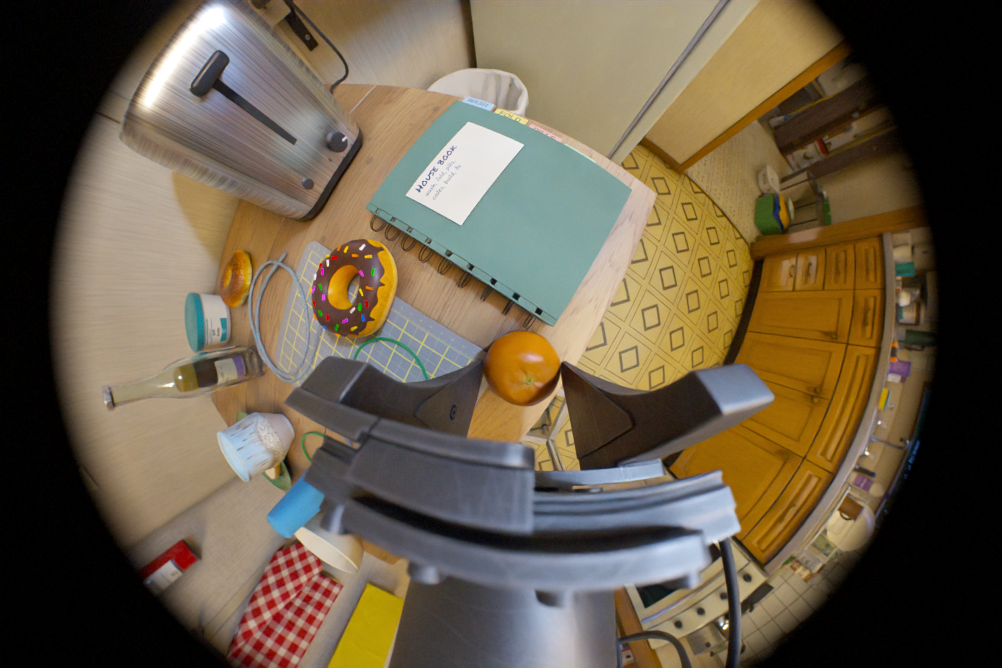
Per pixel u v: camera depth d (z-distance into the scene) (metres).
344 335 0.138
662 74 0.197
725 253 0.836
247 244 0.178
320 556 0.133
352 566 0.139
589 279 0.162
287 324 0.175
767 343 0.583
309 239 0.171
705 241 0.843
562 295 0.145
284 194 0.116
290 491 0.139
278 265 0.173
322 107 0.094
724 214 0.817
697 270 0.856
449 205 0.144
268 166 0.087
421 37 0.234
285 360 0.178
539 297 0.146
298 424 0.185
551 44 0.255
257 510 0.244
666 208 0.850
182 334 0.137
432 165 0.143
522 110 0.366
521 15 0.199
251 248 0.177
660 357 0.891
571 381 0.105
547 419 0.932
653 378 0.898
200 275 0.155
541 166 0.141
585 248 0.142
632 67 0.222
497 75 0.367
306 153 0.110
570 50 0.253
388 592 0.261
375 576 0.295
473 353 0.166
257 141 0.067
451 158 0.142
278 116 0.068
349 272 0.145
